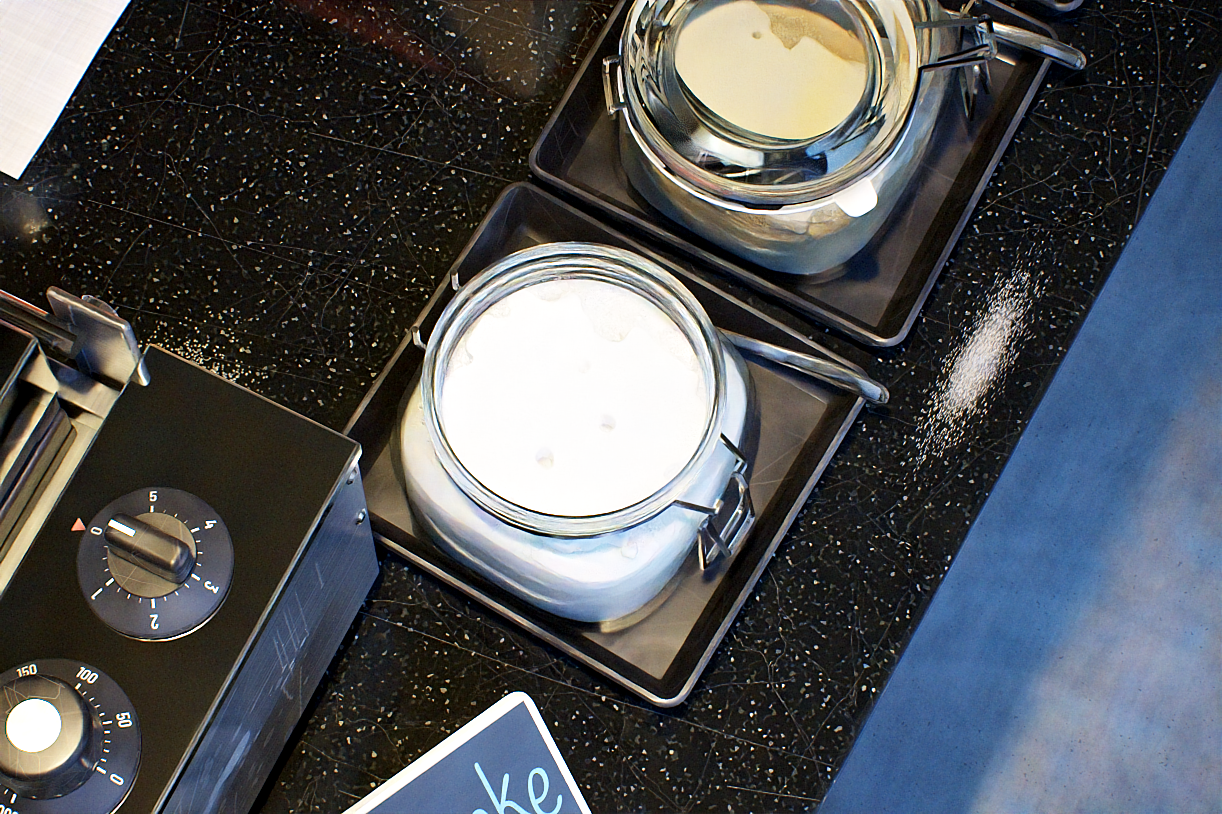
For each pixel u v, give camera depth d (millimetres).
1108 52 1039
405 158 1021
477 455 912
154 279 1004
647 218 1010
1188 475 1938
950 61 919
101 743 793
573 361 923
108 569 810
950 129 1024
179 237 1010
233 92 1028
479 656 963
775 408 989
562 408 918
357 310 1002
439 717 956
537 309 928
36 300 1001
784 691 961
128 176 1017
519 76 1032
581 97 1013
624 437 915
